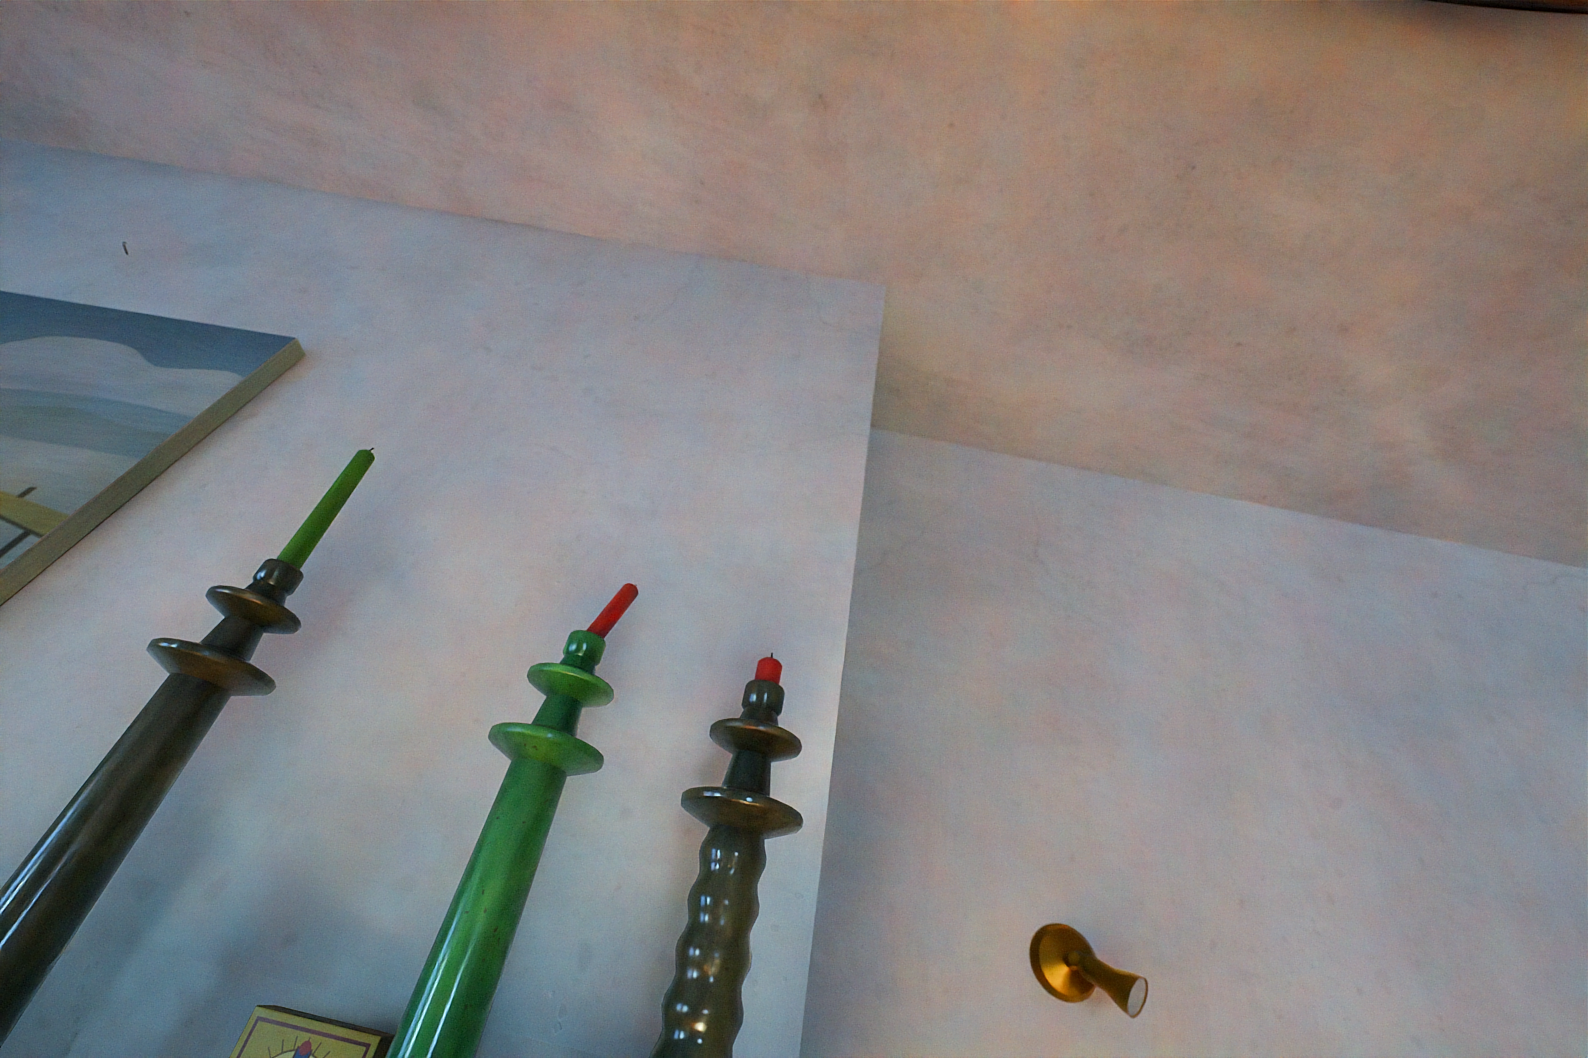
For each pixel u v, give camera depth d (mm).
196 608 732
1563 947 1072
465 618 746
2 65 1434
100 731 633
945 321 1395
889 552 1465
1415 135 973
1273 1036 989
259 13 1220
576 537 839
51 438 852
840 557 845
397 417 977
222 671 513
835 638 760
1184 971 1032
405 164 1397
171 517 819
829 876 1089
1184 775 1208
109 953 515
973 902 1076
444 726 658
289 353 1031
